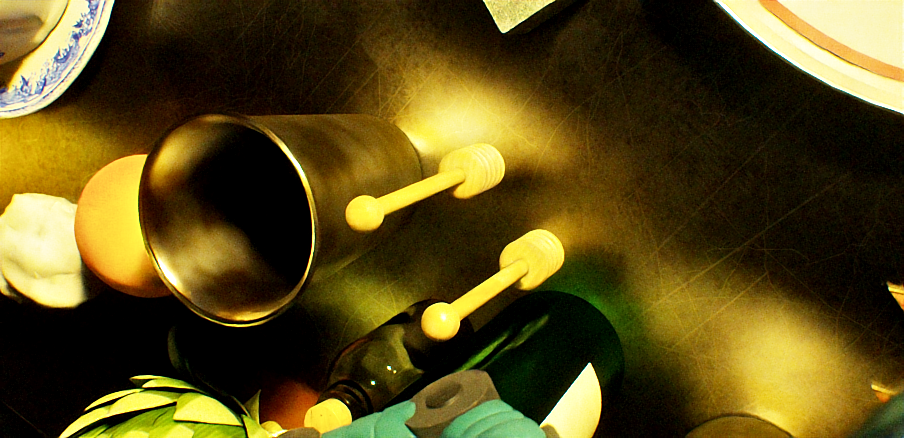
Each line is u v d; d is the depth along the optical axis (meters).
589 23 0.353
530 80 0.367
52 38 0.456
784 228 0.338
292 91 0.414
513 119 0.373
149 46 0.442
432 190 0.328
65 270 0.445
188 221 0.346
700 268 0.354
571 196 0.369
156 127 0.450
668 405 0.369
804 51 0.306
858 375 0.337
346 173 0.328
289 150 0.298
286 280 0.354
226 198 0.364
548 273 0.359
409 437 0.129
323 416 0.315
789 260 0.339
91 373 0.501
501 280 0.328
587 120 0.361
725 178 0.343
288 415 0.449
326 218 0.309
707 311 0.356
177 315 0.467
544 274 0.353
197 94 0.436
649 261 0.361
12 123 0.490
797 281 0.340
